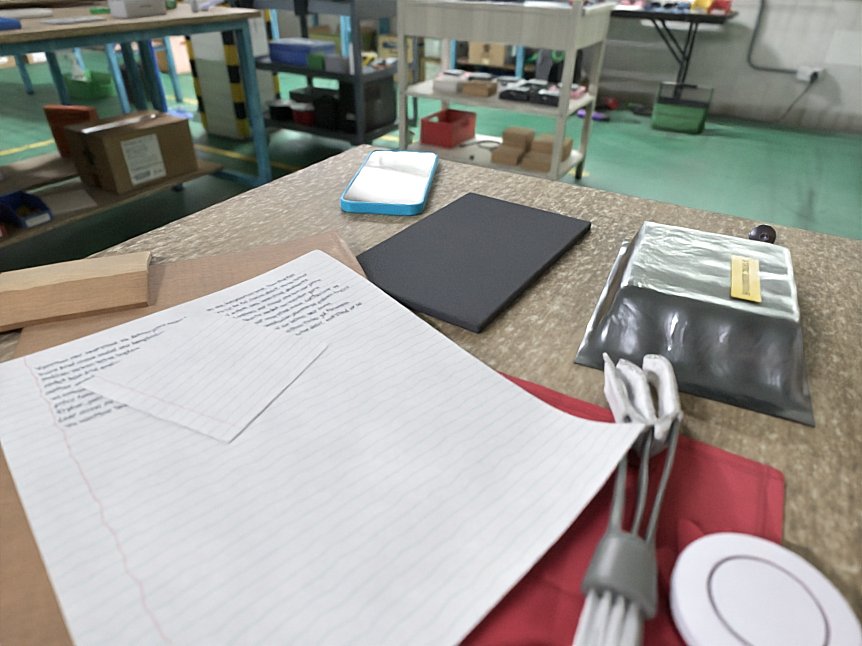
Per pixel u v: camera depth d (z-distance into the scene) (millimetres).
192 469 249
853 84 3844
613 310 336
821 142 3745
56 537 218
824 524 240
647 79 4440
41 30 1493
